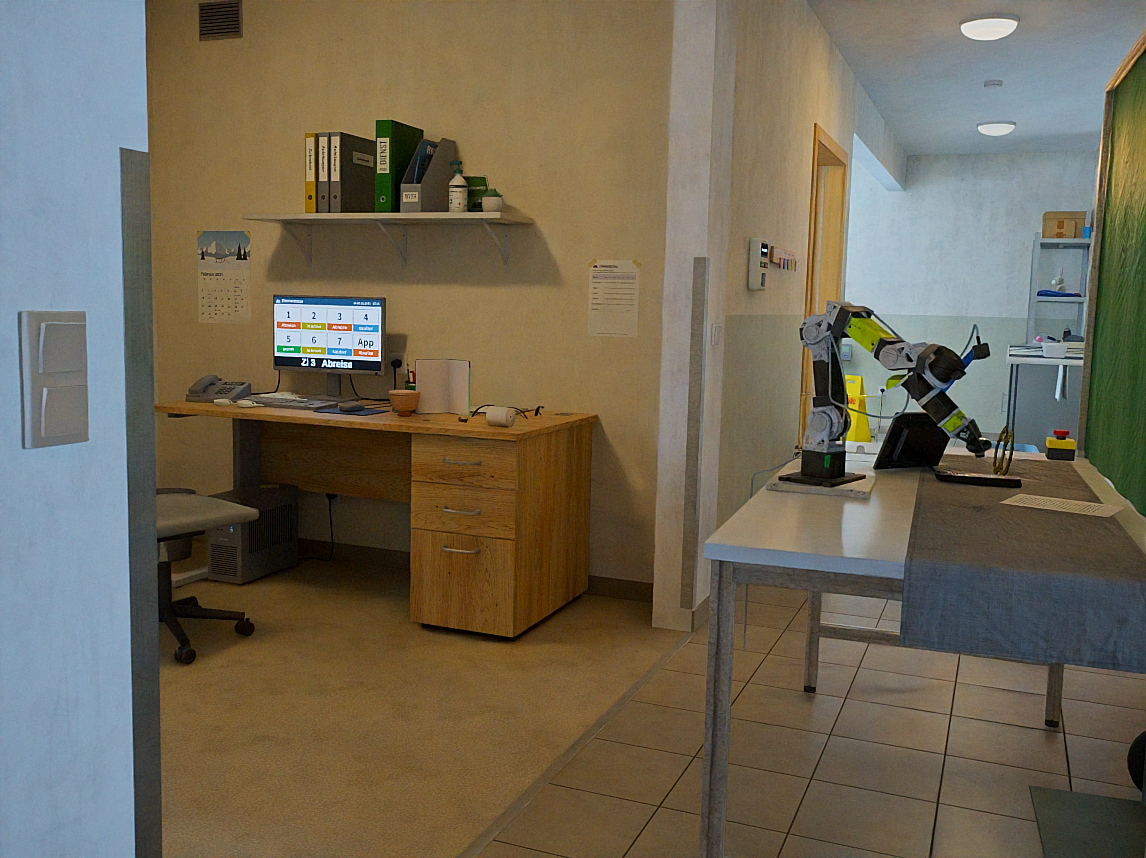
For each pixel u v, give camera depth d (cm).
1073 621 159.7
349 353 443.0
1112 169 284.5
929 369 214.2
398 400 391.5
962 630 165.1
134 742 135.1
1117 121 279.9
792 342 529.7
